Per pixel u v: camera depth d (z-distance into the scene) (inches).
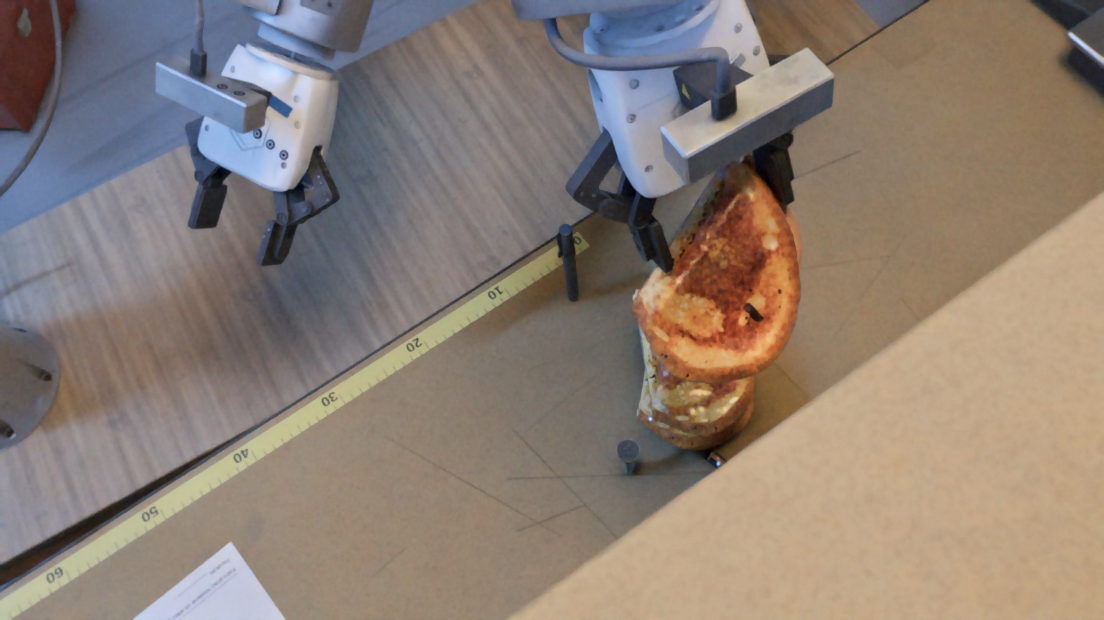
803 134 46.34
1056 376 7.42
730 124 21.15
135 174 53.08
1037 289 7.73
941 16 48.72
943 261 42.98
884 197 44.57
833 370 41.20
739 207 27.18
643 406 39.28
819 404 7.47
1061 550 6.88
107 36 100.18
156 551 40.00
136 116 95.44
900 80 47.25
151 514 40.68
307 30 32.99
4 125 94.94
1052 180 44.30
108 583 39.58
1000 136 45.50
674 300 26.87
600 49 23.15
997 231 43.41
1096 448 7.16
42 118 96.20
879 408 7.41
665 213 45.05
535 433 40.97
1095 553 6.85
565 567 38.52
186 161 53.21
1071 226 7.95
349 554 39.37
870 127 46.23
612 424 40.89
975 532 6.97
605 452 40.40
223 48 98.35
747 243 27.14
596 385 41.69
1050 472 7.11
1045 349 7.52
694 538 7.10
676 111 23.84
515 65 54.36
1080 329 7.57
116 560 39.97
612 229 44.89
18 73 93.47
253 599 38.87
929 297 42.30
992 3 48.83
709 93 21.96
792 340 41.91
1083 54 45.33
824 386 40.92
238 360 47.83
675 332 26.86
